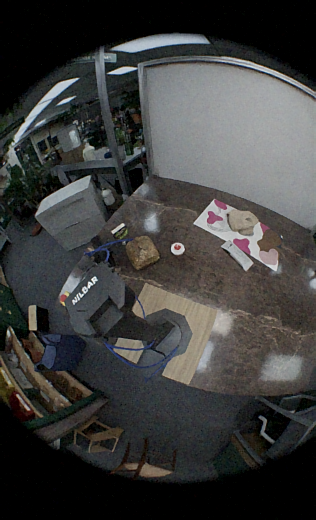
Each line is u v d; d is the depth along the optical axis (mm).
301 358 395
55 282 1391
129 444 416
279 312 540
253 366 428
